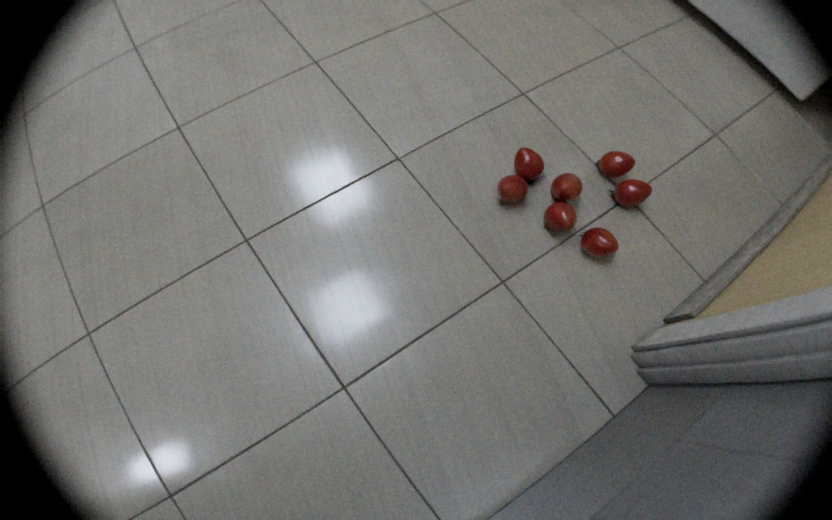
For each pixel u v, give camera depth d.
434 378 0.636
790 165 0.841
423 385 0.632
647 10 0.991
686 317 0.630
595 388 0.645
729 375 0.456
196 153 0.752
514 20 0.931
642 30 0.957
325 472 0.578
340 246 0.704
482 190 0.759
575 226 0.745
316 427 0.600
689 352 0.518
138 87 0.804
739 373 0.438
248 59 0.842
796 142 0.869
